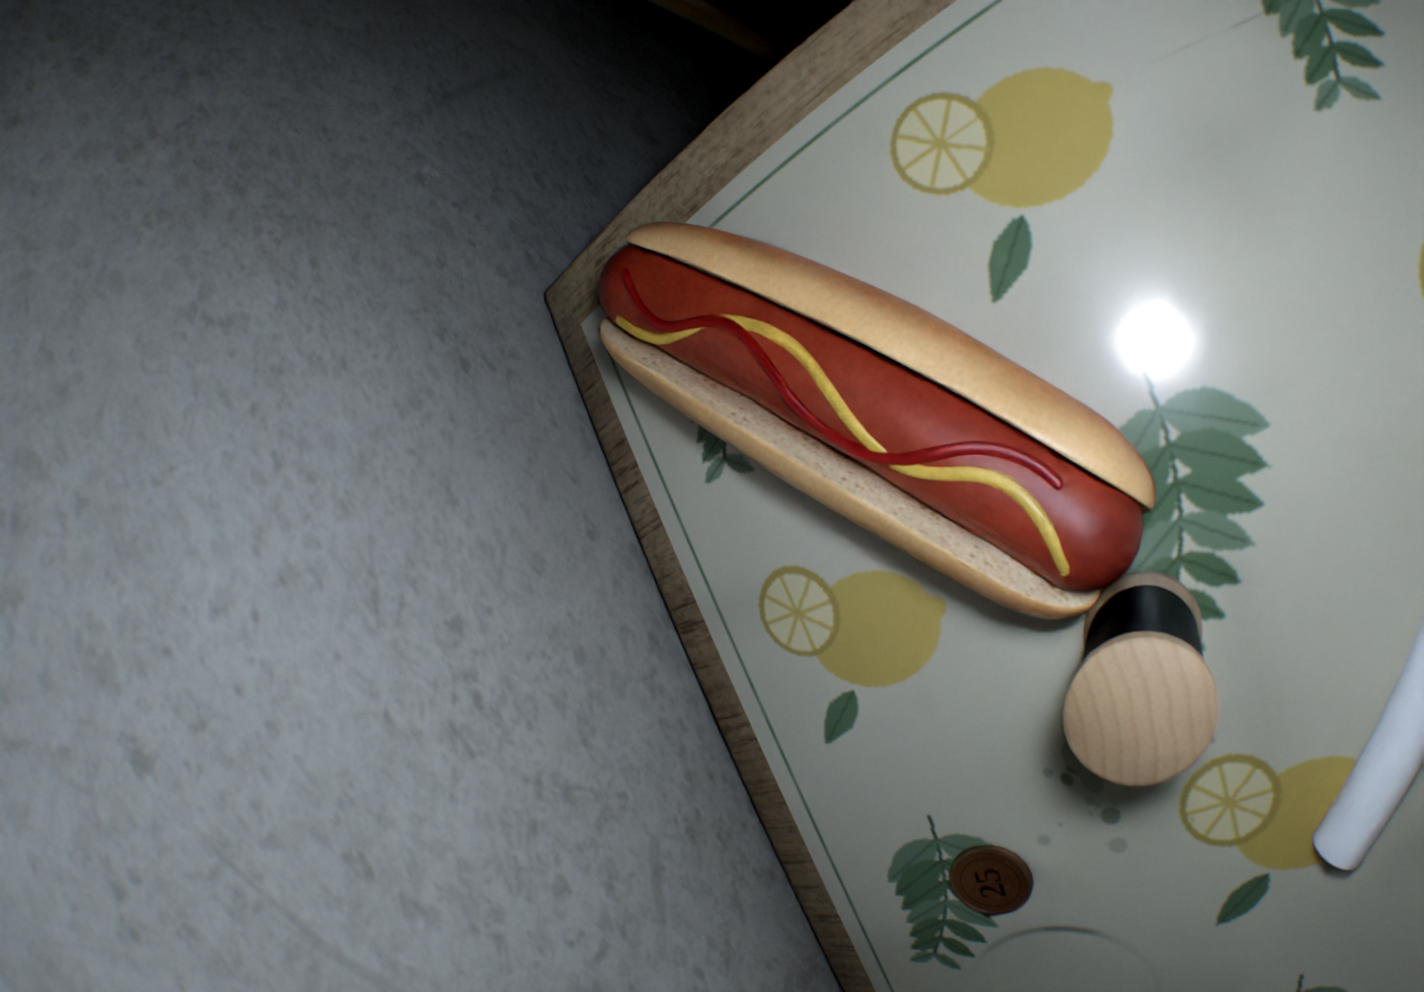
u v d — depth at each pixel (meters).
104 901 0.068
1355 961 0.079
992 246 0.129
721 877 0.182
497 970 0.122
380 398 0.166
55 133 0.100
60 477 0.092
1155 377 0.112
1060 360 0.125
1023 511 0.106
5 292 0.086
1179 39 0.092
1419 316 0.072
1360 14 0.062
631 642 0.199
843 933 0.183
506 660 0.165
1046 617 0.112
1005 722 0.143
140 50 0.126
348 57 0.199
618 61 0.373
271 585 0.125
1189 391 0.108
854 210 0.148
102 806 0.077
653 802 0.178
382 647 0.141
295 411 0.145
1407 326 0.074
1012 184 0.124
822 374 0.127
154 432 0.113
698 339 0.145
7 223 0.087
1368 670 0.086
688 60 0.473
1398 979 0.068
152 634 0.100
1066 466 0.104
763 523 0.179
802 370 0.130
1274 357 0.095
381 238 0.185
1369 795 0.076
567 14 0.354
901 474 0.122
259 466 0.133
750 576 0.185
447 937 0.119
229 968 0.081
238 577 0.120
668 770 0.187
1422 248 0.068
